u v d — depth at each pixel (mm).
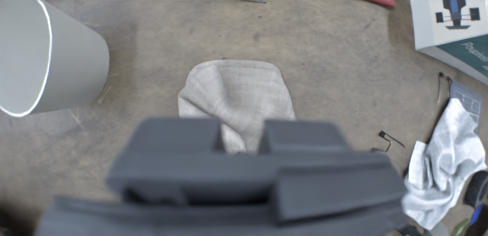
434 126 220
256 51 147
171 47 127
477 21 90
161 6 112
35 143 92
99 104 117
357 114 184
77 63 71
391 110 193
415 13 164
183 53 131
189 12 122
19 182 88
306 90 166
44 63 69
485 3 76
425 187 230
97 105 116
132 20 107
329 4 148
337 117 179
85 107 111
